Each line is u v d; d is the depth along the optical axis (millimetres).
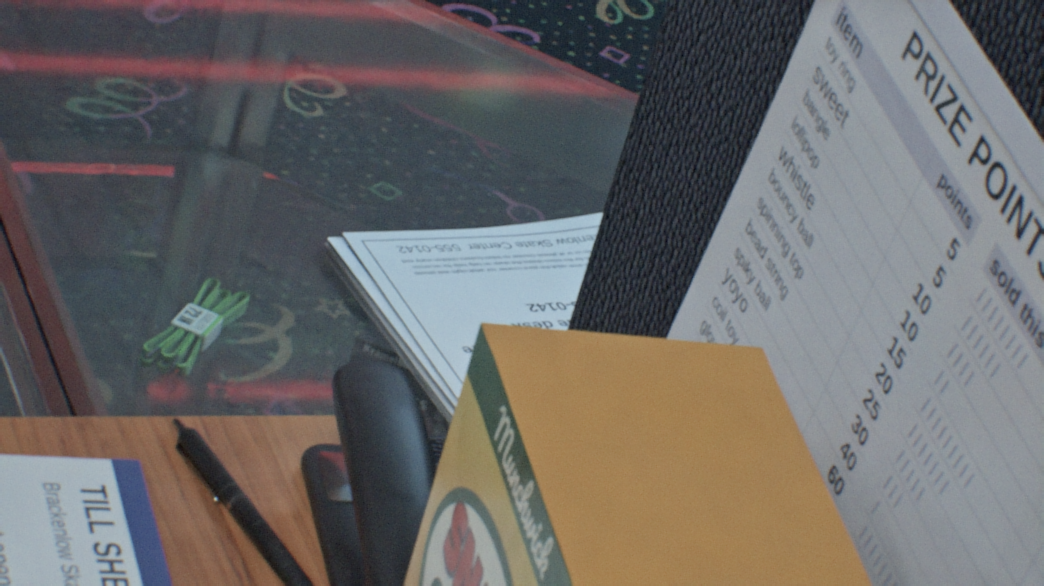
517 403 935
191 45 4018
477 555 949
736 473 932
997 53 995
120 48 3964
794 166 1113
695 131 1187
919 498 1030
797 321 1109
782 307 1119
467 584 956
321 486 1263
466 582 957
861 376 1067
